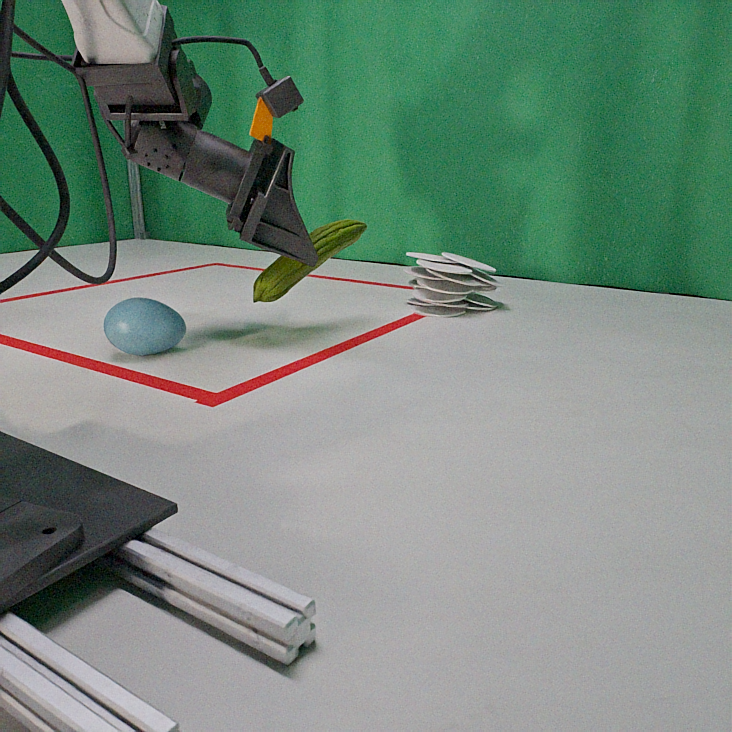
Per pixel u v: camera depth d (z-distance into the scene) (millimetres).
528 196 1082
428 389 567
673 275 990
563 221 1045
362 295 957
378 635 273
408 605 291
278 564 320
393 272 1156
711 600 297
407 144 1176
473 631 276
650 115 952
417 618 283
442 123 1120
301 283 1045
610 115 979
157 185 1539
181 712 234
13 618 251
